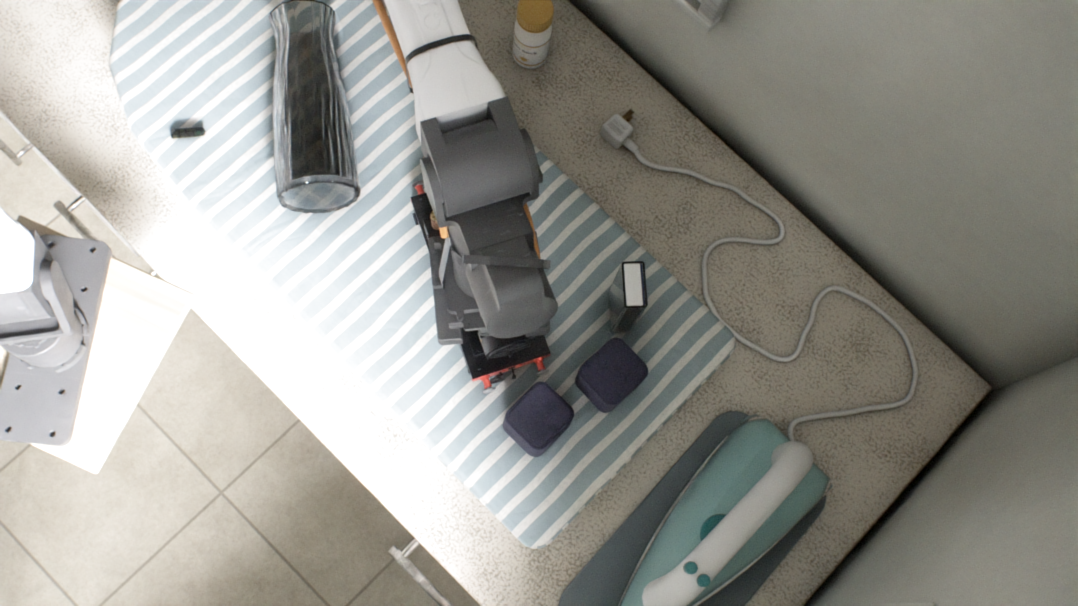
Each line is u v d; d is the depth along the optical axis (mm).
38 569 1997
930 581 948
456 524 1187
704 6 1134
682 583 1051
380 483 1193
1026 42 873
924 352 1275
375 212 1154
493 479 1091
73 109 1277
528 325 871
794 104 1182
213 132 1164
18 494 2028
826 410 1249
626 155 1311
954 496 1091
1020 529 870
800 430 1241
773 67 1161
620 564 1183
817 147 1209
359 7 1213
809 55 1098
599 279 1152
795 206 1341
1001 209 1048
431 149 803
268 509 2052
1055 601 715
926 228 1165
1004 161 995
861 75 1059
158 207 1254
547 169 1180
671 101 1334
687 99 1349
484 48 1334
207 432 2081
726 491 1135
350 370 1222
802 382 1255
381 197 1158
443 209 842
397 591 2031
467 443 1099
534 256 864
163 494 2046
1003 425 1150
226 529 2038
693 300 1154
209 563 2020
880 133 1104
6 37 1294
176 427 2079
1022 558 819
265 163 1159
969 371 1273
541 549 1187
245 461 2072
